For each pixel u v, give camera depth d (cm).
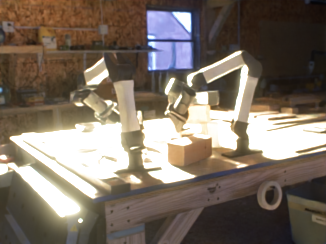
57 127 429.2
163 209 138.4
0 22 442.0
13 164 205.0
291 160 172.0
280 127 234.0
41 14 467.4
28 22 459.7
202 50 618.8
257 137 209.4
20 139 228.2
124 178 145.5
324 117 259.5
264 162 163.4
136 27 544.9
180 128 179.4
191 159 162.6
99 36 514.1
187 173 149.9
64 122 499.2
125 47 511.4
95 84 173.7
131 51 509.9
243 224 340.4
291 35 738.2
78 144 197.6
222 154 175.1
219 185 150.6
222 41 641.5
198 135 176.0
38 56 431.5
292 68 750.9
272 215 358.3
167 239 145.7
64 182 161.8
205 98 191.2
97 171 145.0
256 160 166.5
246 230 328.2
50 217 125.6
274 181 166.3
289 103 291.8
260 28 687.9
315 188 323.2
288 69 744.2
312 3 703.7
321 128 228.4
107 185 129.5
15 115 462.9
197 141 164.8
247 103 173.0
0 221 361.0
